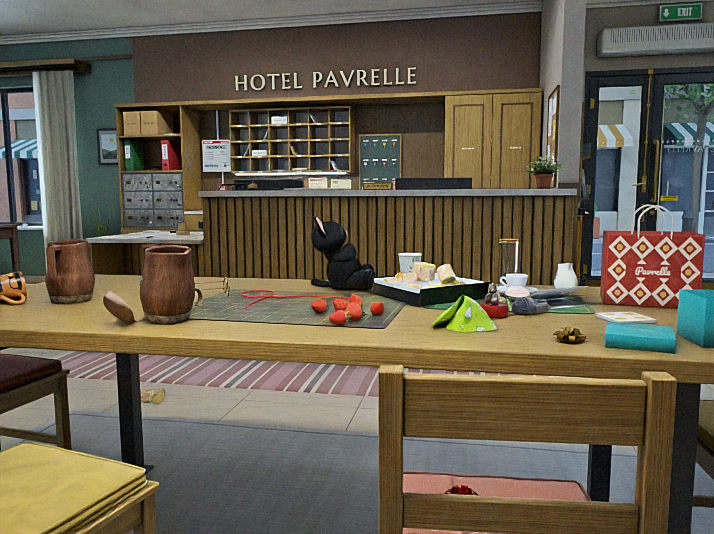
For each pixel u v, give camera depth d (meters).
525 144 5.469
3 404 1.885
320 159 6.293
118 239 4.236
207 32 6.390
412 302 1.643
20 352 4.037
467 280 1.808
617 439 0.805
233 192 4.023
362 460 2.366
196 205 6.481
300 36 6.200
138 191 6.325
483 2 5.702
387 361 1.208
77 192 6.749
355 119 6.173
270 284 2.046
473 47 5.879
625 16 5.580
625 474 2.238
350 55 6.123
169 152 6.251
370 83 6.118
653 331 1.206
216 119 6.438
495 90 5.461
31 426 2.741
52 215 6.836
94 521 1.130
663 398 0.785
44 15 6.053
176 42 6.472
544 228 3.699
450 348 1.187
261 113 6.304
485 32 5.840
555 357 1.142
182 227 4.586
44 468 1.261
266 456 2.403
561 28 4.374
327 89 6.212
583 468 2.288
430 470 2.277
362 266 1.981
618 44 5.404
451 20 5.888
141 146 6.541
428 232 3.842
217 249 4.144
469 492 1.121
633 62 5.615
